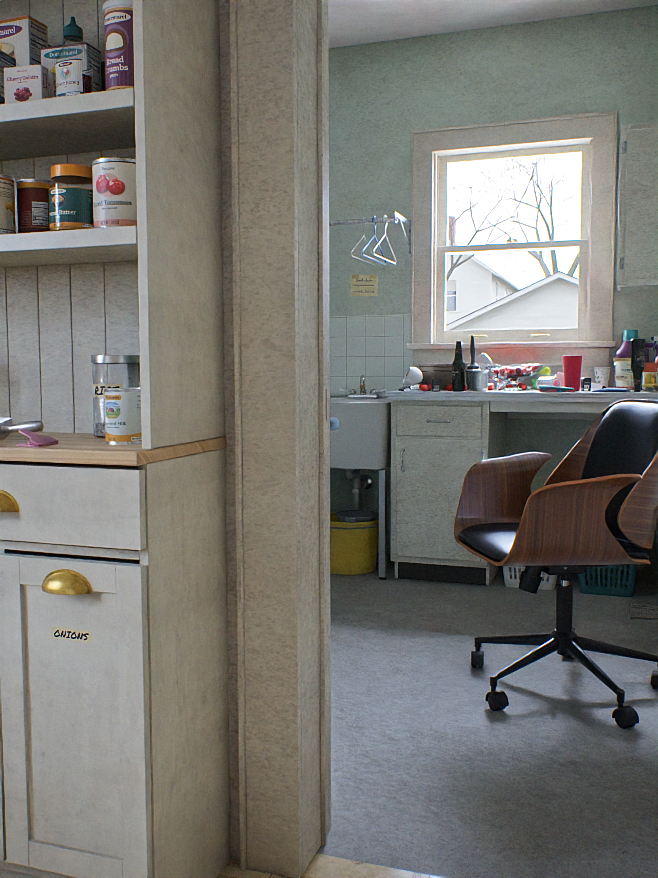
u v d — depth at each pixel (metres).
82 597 1.491
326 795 1.836
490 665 2.949
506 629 3.353
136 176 1.425
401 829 1.905
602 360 4.269
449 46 4.419
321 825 1.837
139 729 1.463
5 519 1.523
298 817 1.711
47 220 1.603
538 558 2.454
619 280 3.939
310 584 1.745
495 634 3.291
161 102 1.461
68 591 1.460
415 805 2.009
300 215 1.647
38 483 1.494
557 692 2.703
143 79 1.407
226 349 1.708
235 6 1.620
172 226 1.505
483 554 2.600
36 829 1.562
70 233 1.473
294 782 1.707
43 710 1.536
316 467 1.764
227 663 1.753
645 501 2.482
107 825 1.509
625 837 1.869
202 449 1.621
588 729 2.426
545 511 2.417
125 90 1.417
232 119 1.634
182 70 1.526
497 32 4.335
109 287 1.771
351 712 2.552
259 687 1.717
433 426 3.970
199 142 1.591
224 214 1.687
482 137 4.379
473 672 2.882
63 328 1.815
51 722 1.533
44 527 1.496
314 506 1.757
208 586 1.666
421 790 2.080
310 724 1.764
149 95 1.424
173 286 1.513
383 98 4.552
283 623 1.689
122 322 1.767
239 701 1.723
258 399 1.671
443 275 4.557
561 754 2.271
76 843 1.534
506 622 3.445
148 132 1.424
